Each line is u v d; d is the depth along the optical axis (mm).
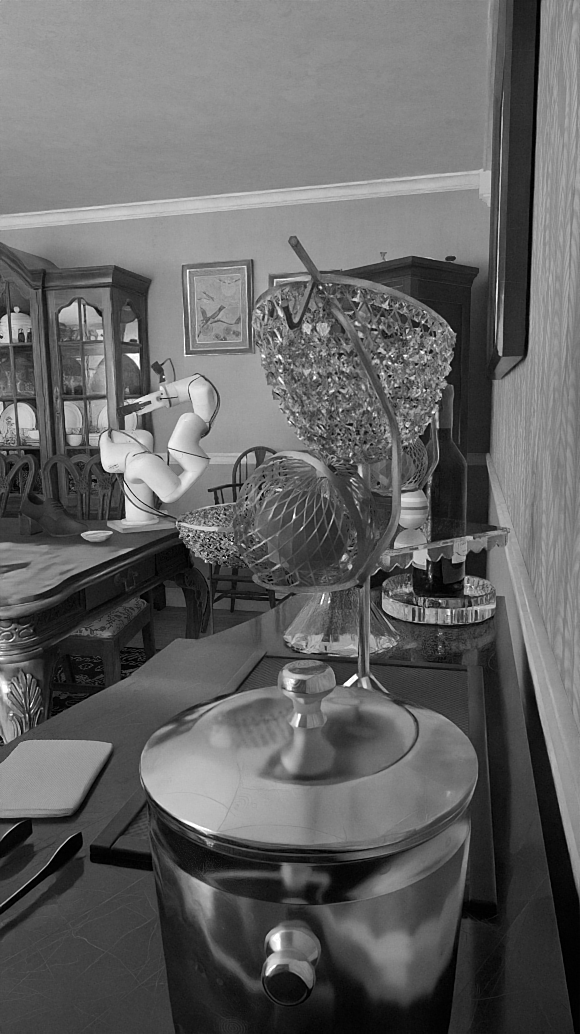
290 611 1052
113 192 3751
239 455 4067
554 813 684
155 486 2149
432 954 292
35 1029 347
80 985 373
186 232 3965
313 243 3803
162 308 4068
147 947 399
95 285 3678
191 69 2405
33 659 1609
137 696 749
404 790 283
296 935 264
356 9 2057
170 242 3996
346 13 2077
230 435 4085
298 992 251
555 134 835
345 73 2451
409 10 2066
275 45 2254
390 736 318
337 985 273
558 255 771
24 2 1996
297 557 345
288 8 2046
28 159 3240
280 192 3762
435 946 292
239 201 3847
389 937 275
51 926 417
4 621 1571
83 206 4000
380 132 2984
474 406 3729
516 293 1162
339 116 2813
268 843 260
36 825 518
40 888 450
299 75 2460
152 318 4092
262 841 261
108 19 2089
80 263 4149
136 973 381
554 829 680
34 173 3432
